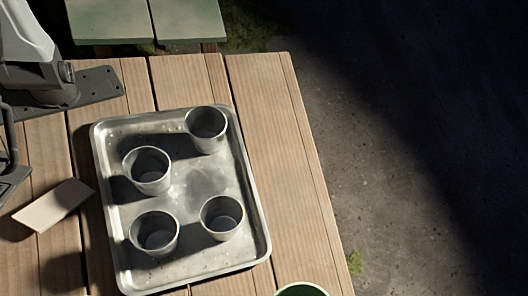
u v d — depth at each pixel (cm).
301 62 204.8
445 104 221.2
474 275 194.5
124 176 95.1
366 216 188.9
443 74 227.2
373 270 181.9
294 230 101.8
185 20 146.6
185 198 97.1
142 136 98.9
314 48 209.4
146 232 90.5
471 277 193.8
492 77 236.2
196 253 94.1
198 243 94.9
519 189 217.1
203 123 100.1
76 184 91.1
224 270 92.7
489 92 232.2
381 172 197.9
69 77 89.0
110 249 90.1
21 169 71.2
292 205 103.6
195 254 94.0
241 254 96.6
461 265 194.2
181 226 95.0
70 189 90.3
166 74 105.4
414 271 186.9
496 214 208.3
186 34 145.0
